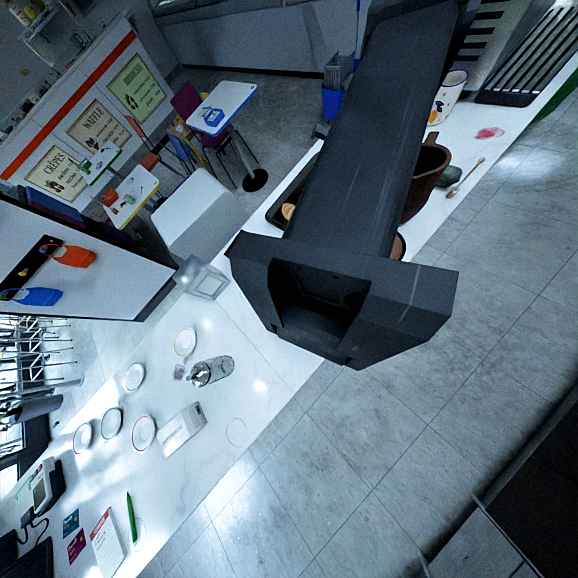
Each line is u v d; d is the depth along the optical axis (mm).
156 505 468
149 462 510
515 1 364
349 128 79
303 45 2036
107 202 1434
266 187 1979
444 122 524
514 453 866
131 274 1556
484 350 1010
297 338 117
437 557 804
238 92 1334
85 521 520
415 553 874
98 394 653
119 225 1324
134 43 2267
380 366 1147
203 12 2545
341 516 999
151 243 1928
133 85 2461
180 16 2872
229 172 2283
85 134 2428
